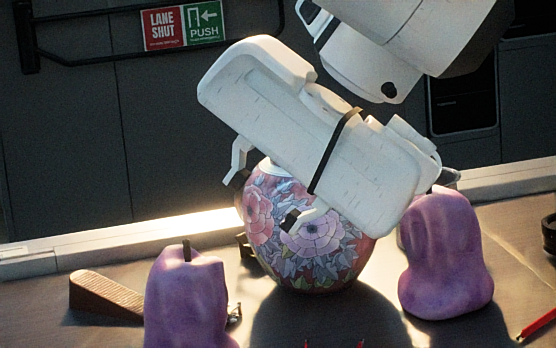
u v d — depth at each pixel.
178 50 3.881
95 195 3.987
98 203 3.995
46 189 3.949
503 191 1.649
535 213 1.586
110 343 1.349
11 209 4.311
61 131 3.913
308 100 1.143
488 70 4.159
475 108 4.183
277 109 1.164
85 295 1.424
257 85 1.167
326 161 1.152
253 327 1.355
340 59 1.112
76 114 3.910
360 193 1.155
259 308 1.398
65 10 3.823
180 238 1.573
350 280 1.404
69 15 3.787
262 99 1.166
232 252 1.553
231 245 1.575
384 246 1.530
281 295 1.424
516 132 4.237
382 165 1.145
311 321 1.356
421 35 1.002
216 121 4.008
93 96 3.907
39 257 1.543
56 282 1.514
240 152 1.192
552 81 4.218
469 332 1.301
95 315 1.418
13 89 3.850
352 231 1.364
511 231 1.539
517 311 1.336
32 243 1.588
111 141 3.954
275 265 1.387
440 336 1.298
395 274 1.451
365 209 1.157
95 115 3.923
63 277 1.526
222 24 3.896
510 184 1.649
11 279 1.541
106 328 1.384
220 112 1.180
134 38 3.888
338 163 1.156
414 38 1.006
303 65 1.176
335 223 1.354
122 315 1.401
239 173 1.195
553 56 4.196
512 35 4.146
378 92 1.117
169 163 4.011
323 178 1.163
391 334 1.312
